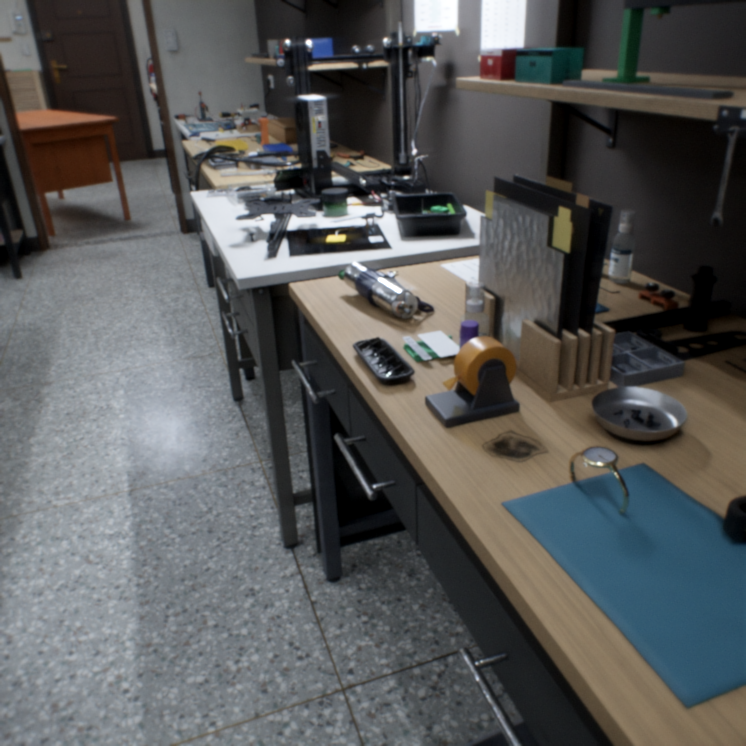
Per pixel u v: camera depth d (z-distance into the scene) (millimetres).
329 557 1628
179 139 4502
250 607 1606
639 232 1332
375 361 1015
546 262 863
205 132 3679
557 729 599
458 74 1918
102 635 1547
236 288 1728
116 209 5551
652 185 1275
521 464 768
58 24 7086
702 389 908
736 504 628
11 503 2010
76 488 2065
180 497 2005
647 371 917
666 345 992
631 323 1072
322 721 1332
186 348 2978
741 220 1100
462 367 847
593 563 618
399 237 1640
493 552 640
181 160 4559
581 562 620
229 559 1757
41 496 2035
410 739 1291
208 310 3389
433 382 955
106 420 2433
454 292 1281
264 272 1434
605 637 547
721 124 734
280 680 1420
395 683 1403
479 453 791
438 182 2177
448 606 1586
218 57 4381
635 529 656
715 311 1131
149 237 4709
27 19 6981
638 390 856
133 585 1686
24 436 2354
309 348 1343
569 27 1395
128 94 7562
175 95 4387
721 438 800
